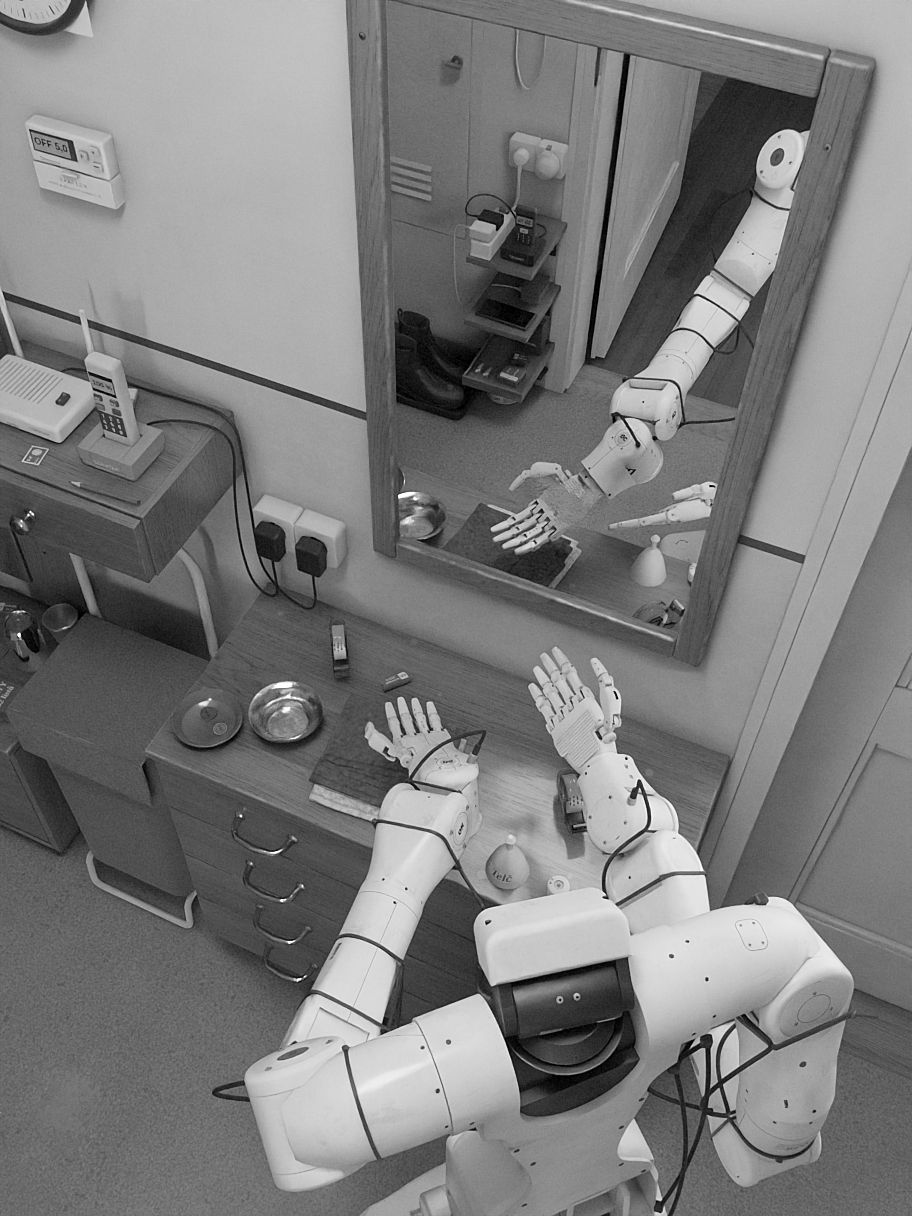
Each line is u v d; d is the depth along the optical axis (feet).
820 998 3.710
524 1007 3.387
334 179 4.662
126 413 5.474
